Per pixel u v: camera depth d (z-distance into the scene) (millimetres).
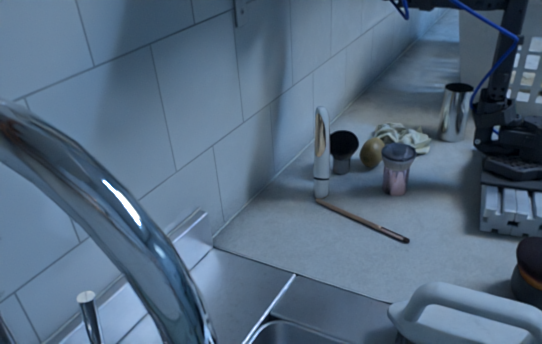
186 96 567
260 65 694
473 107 717
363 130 955
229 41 614
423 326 510
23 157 178
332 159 867
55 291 469
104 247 184
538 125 692
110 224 180
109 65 457
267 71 715
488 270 628
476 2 613
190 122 586
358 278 622
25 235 423
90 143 461
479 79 967
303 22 775
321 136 700
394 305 534
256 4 646
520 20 615
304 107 858
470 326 508
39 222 433
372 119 993
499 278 616
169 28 515
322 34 847
